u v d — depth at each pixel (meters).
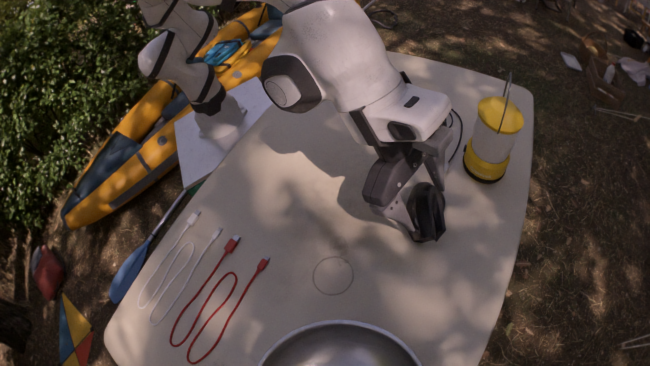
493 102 0.350
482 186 0.443
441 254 0.399
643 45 1.566
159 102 1.941
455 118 0.542
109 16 1.654
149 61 0.601
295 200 0.512
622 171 0.957
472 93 0.574
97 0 1.612
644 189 0.833
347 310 0.385
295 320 0.391
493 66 1.657
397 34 2.087
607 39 1.701
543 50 1.693
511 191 0.423
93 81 1.907
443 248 0.403
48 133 1.701
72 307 1.243
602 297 0.699
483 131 0.374
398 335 0.347
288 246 0.463
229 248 0.473
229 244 0.478
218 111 0.830
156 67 0.620
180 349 0.388
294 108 0.347
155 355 0.384
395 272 0.401
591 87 1.312
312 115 0.630
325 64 0.274
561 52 1.617
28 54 1.136
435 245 0.409
